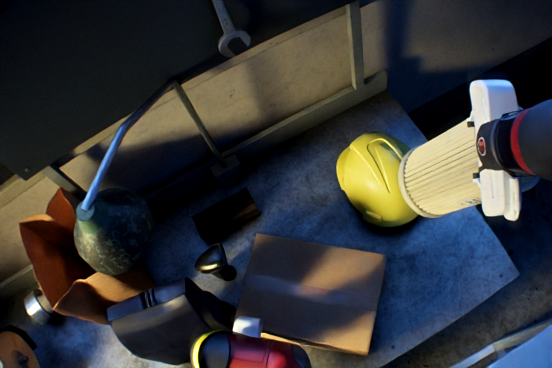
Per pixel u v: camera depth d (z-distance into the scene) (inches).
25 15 23.18
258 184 50.49
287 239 41.14
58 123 32.18
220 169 48.70
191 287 34.07
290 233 47.46
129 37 29.35
